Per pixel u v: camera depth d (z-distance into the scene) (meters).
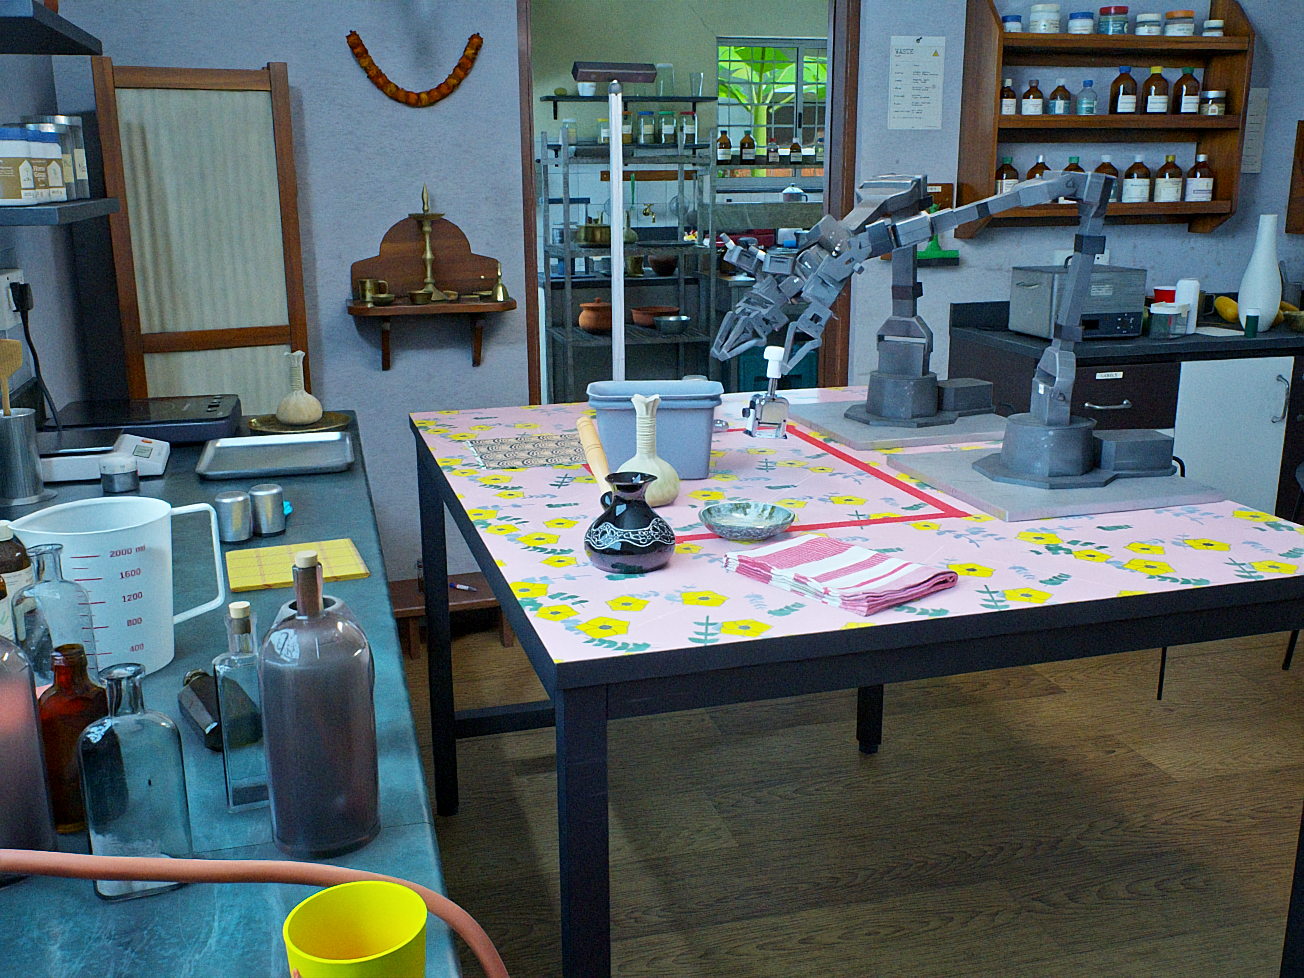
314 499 2.128
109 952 0.899
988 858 2.514
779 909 2.347
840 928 2.287
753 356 5.952
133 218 3.085
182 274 3.169
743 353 6.243
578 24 8.078
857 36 3.763
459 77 3.429
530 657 1.432
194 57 3.290
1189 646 3.607
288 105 3.189
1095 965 2.176
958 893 2.394
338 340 3.557
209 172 3.144
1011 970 2.164
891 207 2.130
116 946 0.905
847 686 1.356
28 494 2.126
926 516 1.745
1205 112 3.911
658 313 5.942
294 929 0.725
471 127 3.508
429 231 3.444
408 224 3.514
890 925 2.295
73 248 3.313
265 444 2.538
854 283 3.930
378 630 1.521
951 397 2.351
